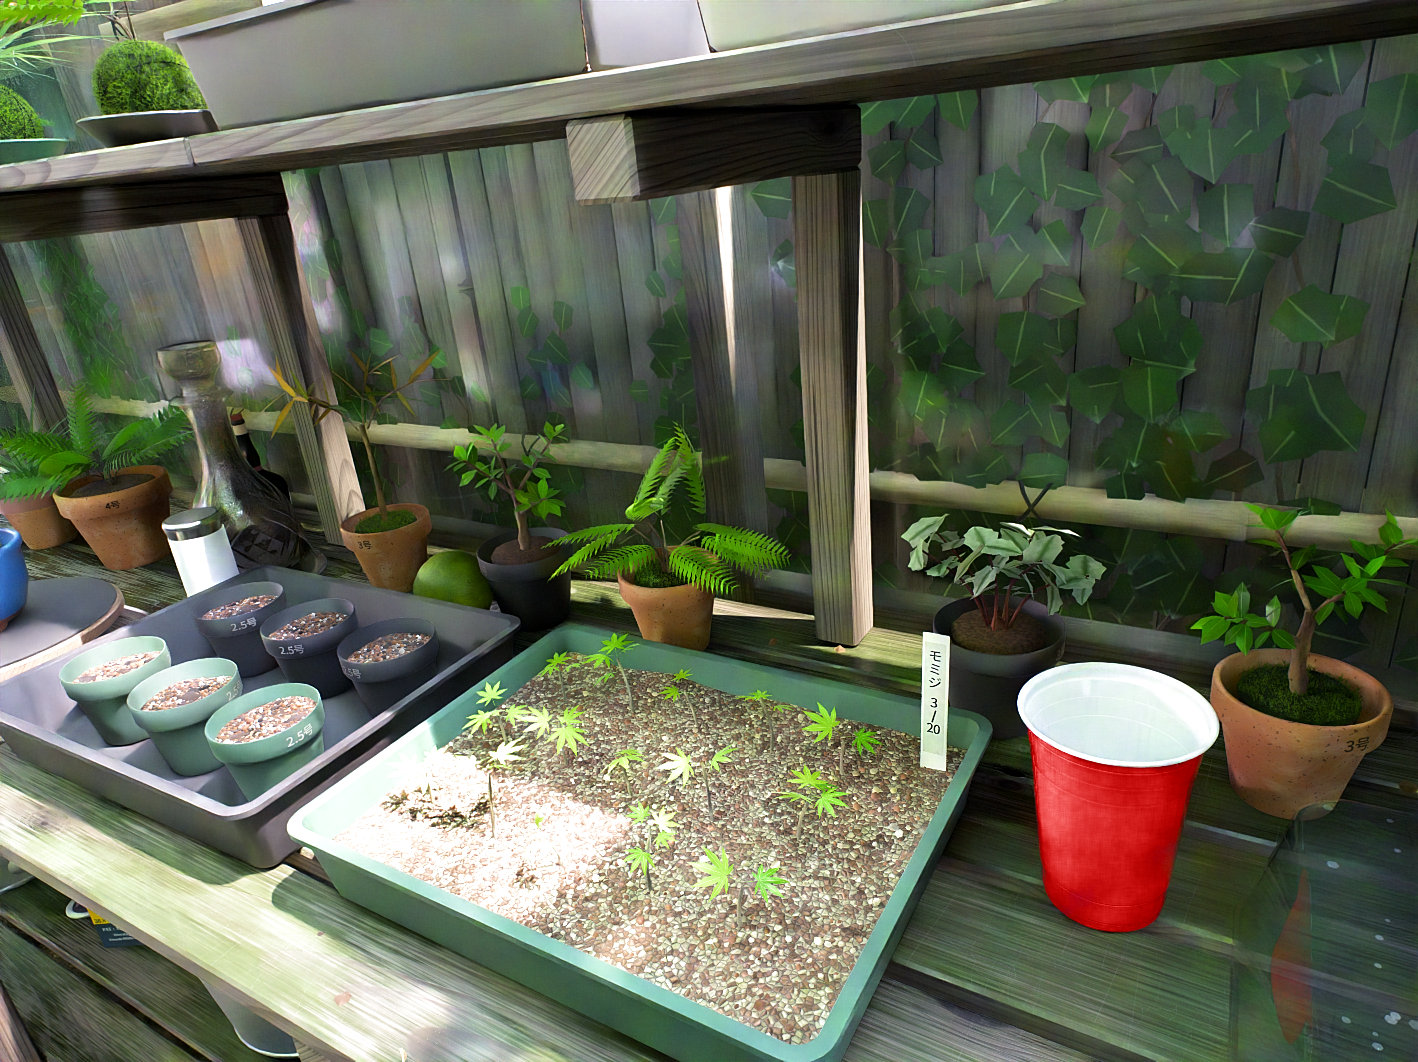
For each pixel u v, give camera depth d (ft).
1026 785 2.000
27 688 2.474
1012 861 1.785
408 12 1.602
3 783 2.359
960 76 1.404
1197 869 1.726
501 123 1.540
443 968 1.674
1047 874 1.662
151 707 2.280
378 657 2.362
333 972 1.690
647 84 1.378
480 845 1.780
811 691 2.079
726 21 1.358
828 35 1.225
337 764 2.033
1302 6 0.969
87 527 3.552
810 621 2.748
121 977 3.794
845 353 2.258
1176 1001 1.478
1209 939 1.594
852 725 2.019
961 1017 1.485
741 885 1.605
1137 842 1.501
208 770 2.289
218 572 3.030
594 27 1.468
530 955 1.518
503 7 1.502
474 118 1.563
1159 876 1.551
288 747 2.053
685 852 1.708
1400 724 2.061
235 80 1.907
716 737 2.020
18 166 2.336
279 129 1.812
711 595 2.533
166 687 2.365
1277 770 1.770
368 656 2.401
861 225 2.232
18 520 3.898
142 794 2.068
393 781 1.976
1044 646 2.097
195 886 1.937
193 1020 3.561
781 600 2.945
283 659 2.495
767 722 2.066
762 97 1.420
